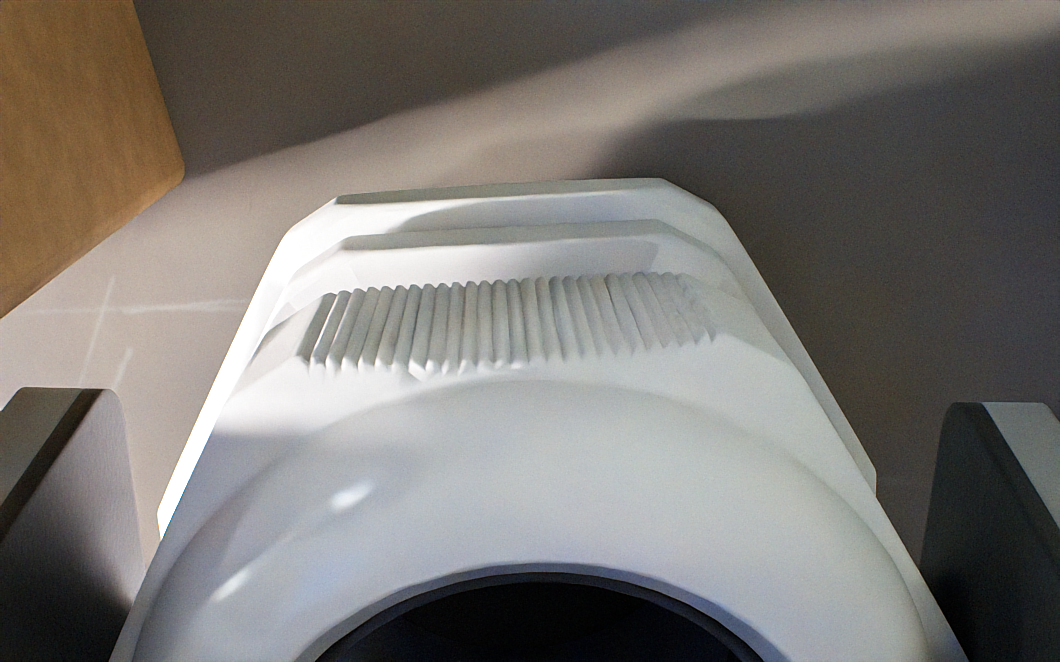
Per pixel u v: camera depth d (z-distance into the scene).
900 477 0.143
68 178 0.096
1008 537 0.085
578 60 0.130
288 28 0.129
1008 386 0.141
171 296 0.135
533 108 0.131
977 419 0.094
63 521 0.089
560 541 0.074
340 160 0.132
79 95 0.103
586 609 0.146
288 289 0.111
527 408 0.077
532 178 0.133
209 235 0.134
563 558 0.074
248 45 0.129
